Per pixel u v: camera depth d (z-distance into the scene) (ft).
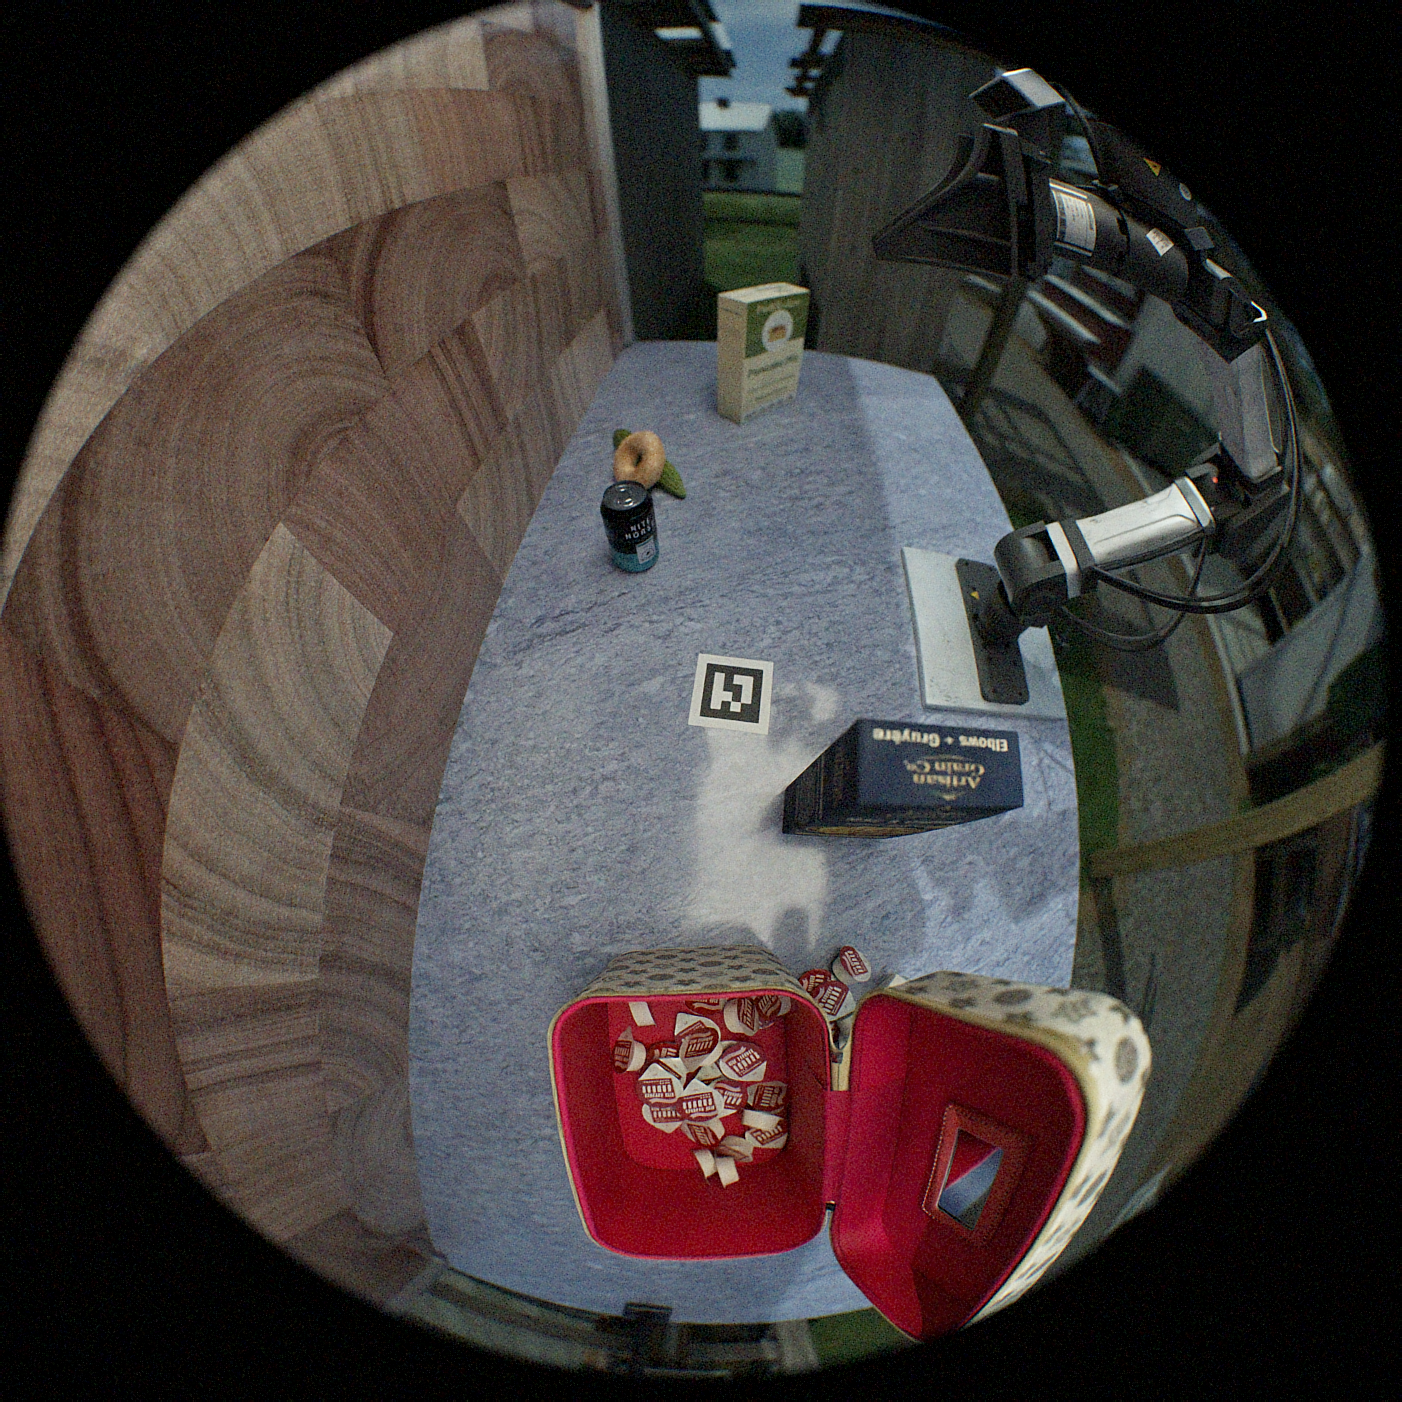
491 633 1.566
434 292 0.769
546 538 1.753
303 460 0.598
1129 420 6.024
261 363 0.378
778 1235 0.391
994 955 1.009
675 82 2.141
